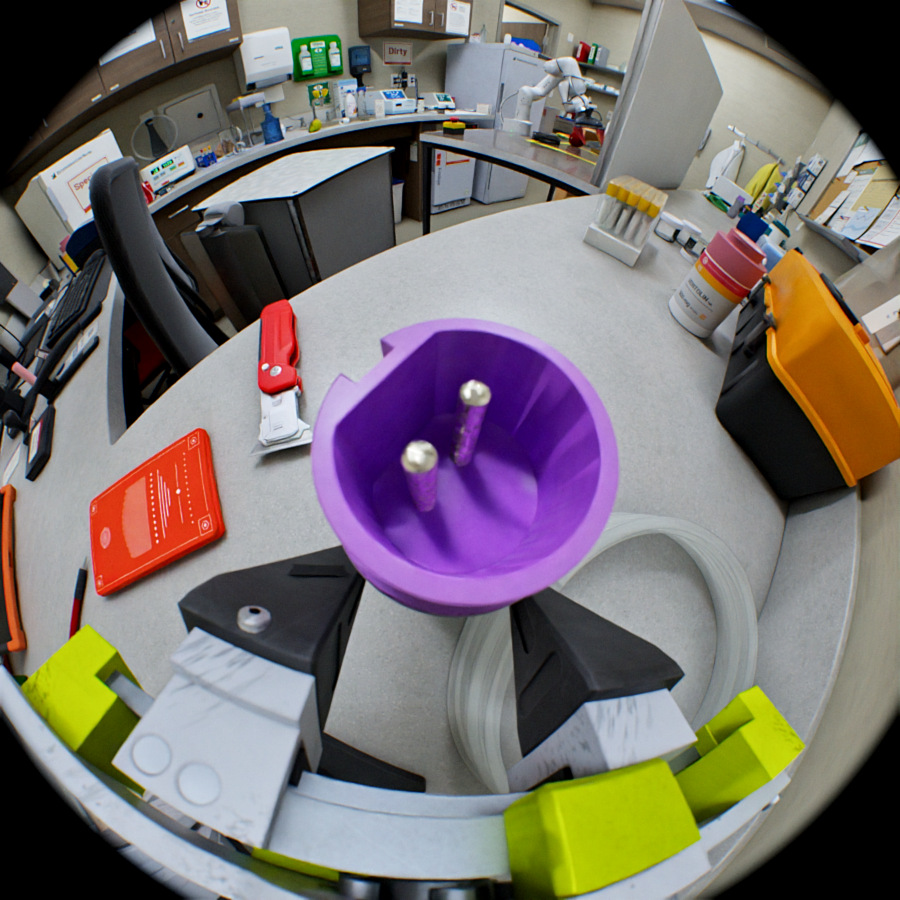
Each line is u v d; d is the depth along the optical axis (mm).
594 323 288
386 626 165
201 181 722
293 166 525
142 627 135
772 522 203
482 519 65
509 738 135
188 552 166
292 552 179
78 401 214
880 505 83
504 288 299
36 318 326
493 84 1145
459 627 168
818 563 128
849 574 86
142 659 123
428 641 163
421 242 334
